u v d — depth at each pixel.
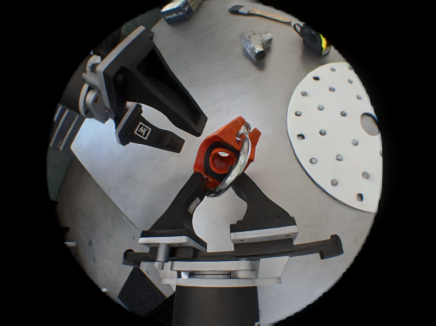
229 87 0.321
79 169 1.928
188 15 0.449
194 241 0.112
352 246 0.181
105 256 1.405
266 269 0.089
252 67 0.316
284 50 0.302
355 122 0.215
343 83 0.235
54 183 1.917
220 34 0.381
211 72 0.350
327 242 0.087
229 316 0.064
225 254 0.103
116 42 0.071
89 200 1.689
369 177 0.190
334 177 0.209
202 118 0.125
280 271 0.086
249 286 0.079
